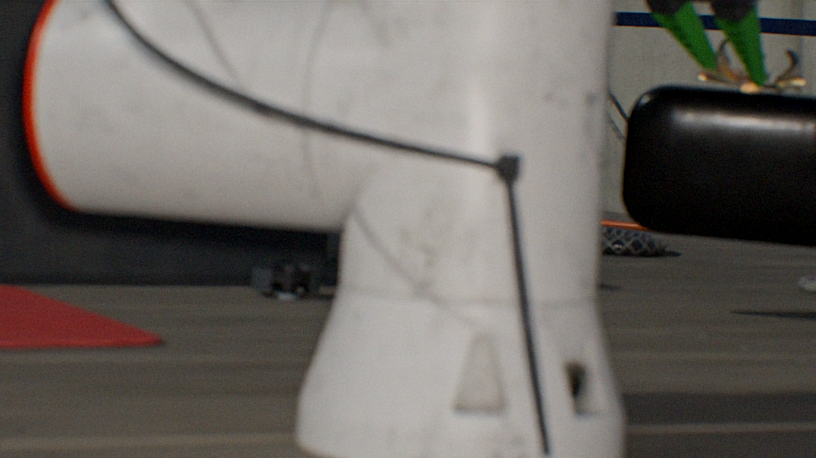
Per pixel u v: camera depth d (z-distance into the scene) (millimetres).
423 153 808
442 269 833
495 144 828
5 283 1476
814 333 1439
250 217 904
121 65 884
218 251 1574
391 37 842
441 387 826
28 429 878
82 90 890
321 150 854
